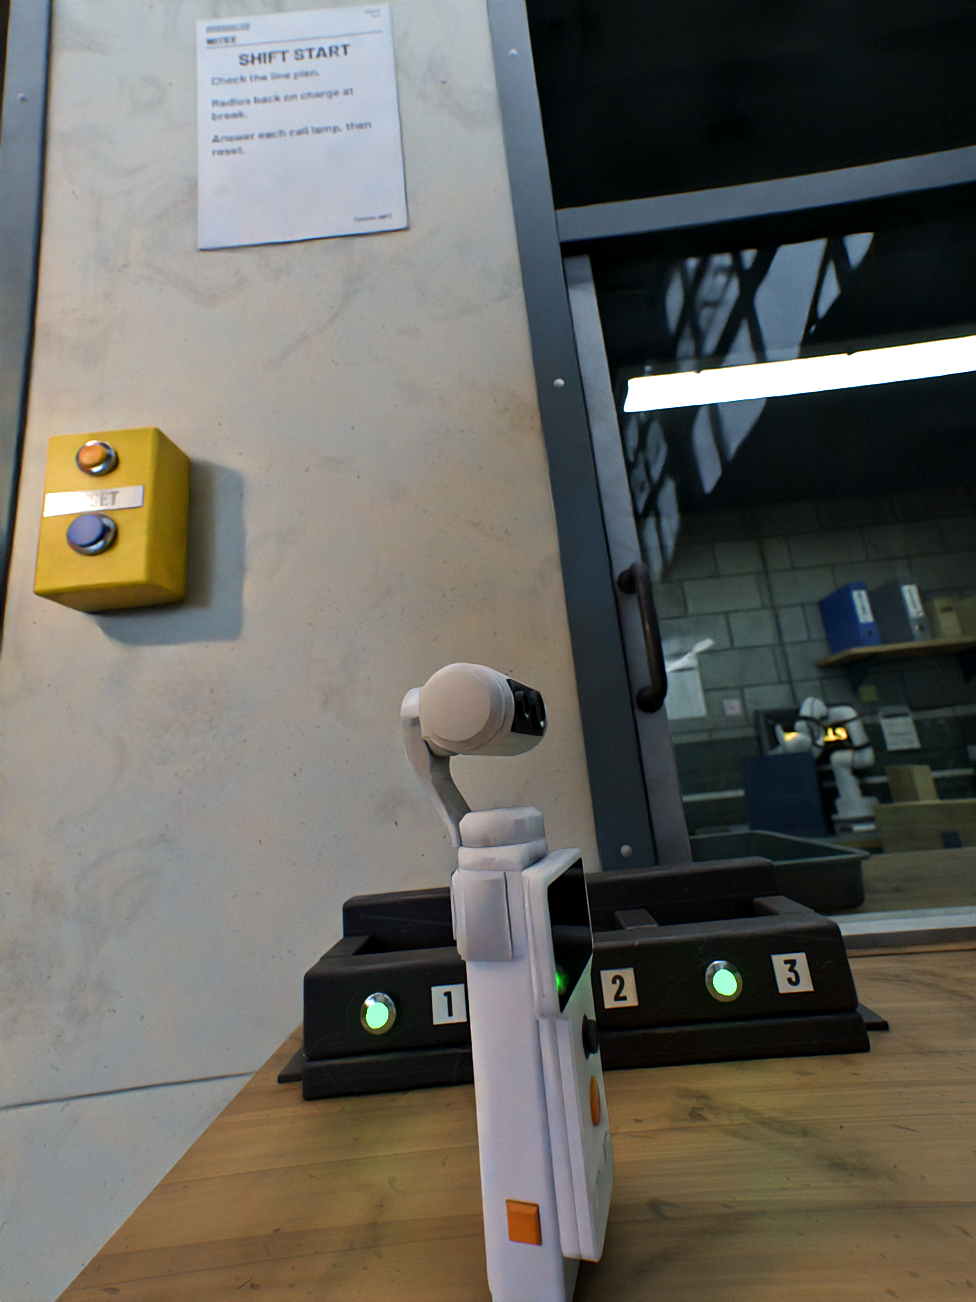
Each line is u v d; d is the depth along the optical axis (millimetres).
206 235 560
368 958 291
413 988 275
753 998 268
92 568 425
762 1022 266
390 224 555
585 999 182
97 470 439
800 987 267
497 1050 164
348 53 610
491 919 170
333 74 604
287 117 593
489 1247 157
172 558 454
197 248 557
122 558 426
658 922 335
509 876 174
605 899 339
